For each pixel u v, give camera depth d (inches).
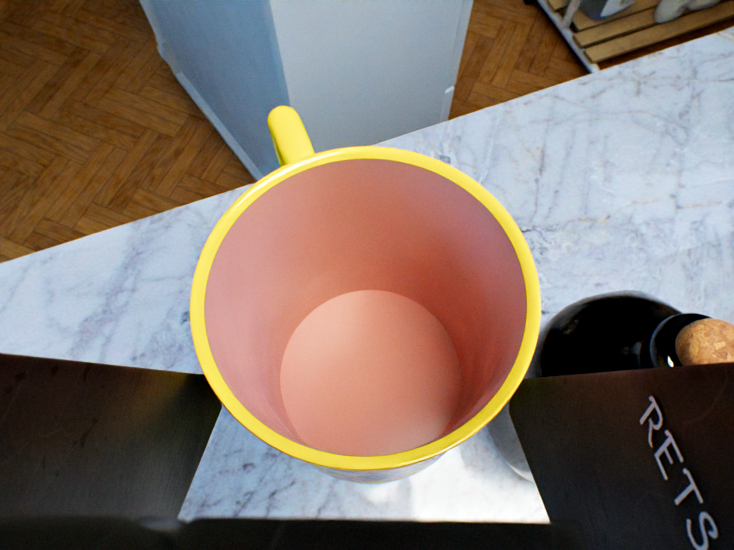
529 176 19.28
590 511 3.54
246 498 15.07
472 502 15.00
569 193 18.99
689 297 17.40
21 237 50.86
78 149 54.86
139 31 61.31
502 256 5.51
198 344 4.82
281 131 6.50
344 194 6.23
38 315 17.26
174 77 58.61
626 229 18.40
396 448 7.70
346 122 33.70
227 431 15.79
